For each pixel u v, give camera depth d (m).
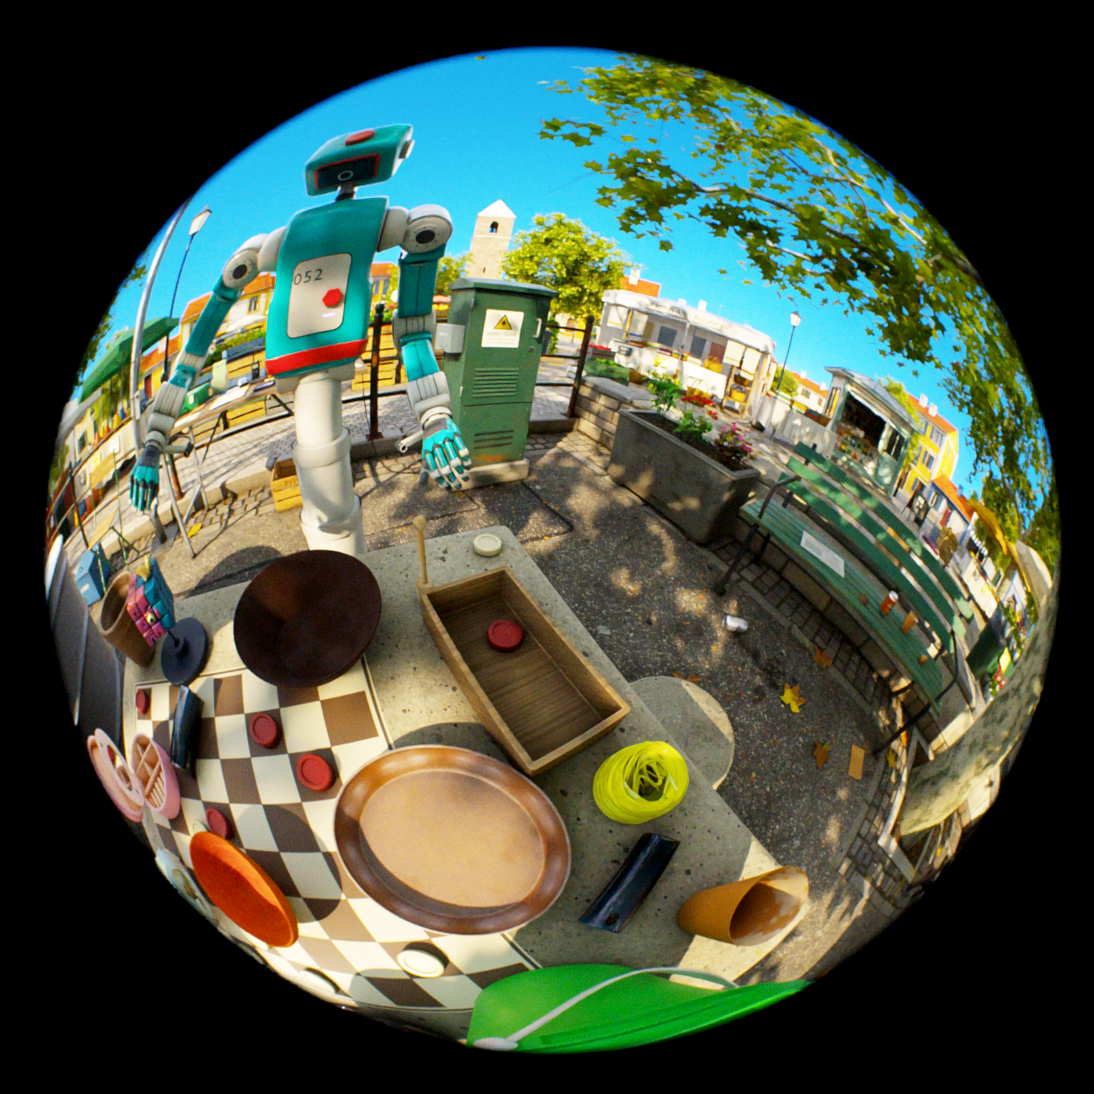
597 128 0.786
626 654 1.280
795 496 1.678
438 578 0.410
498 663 0.330
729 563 1.880
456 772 0.234
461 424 1.743
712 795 0.242
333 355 0.370
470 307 1.352
